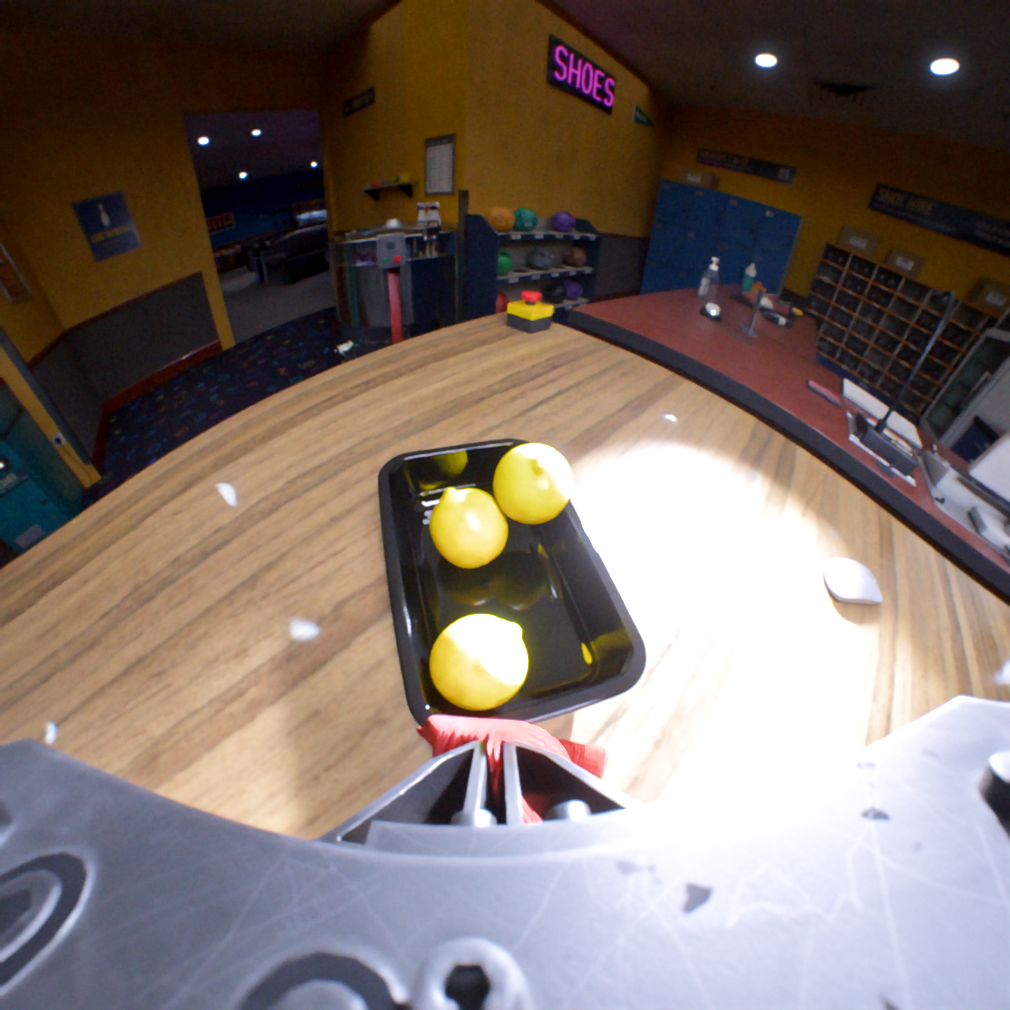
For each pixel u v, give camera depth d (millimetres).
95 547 312
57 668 204
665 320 887
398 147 1969
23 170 916
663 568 339
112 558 305
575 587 300
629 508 391
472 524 288
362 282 1350
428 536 356
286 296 4406
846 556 349
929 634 257
